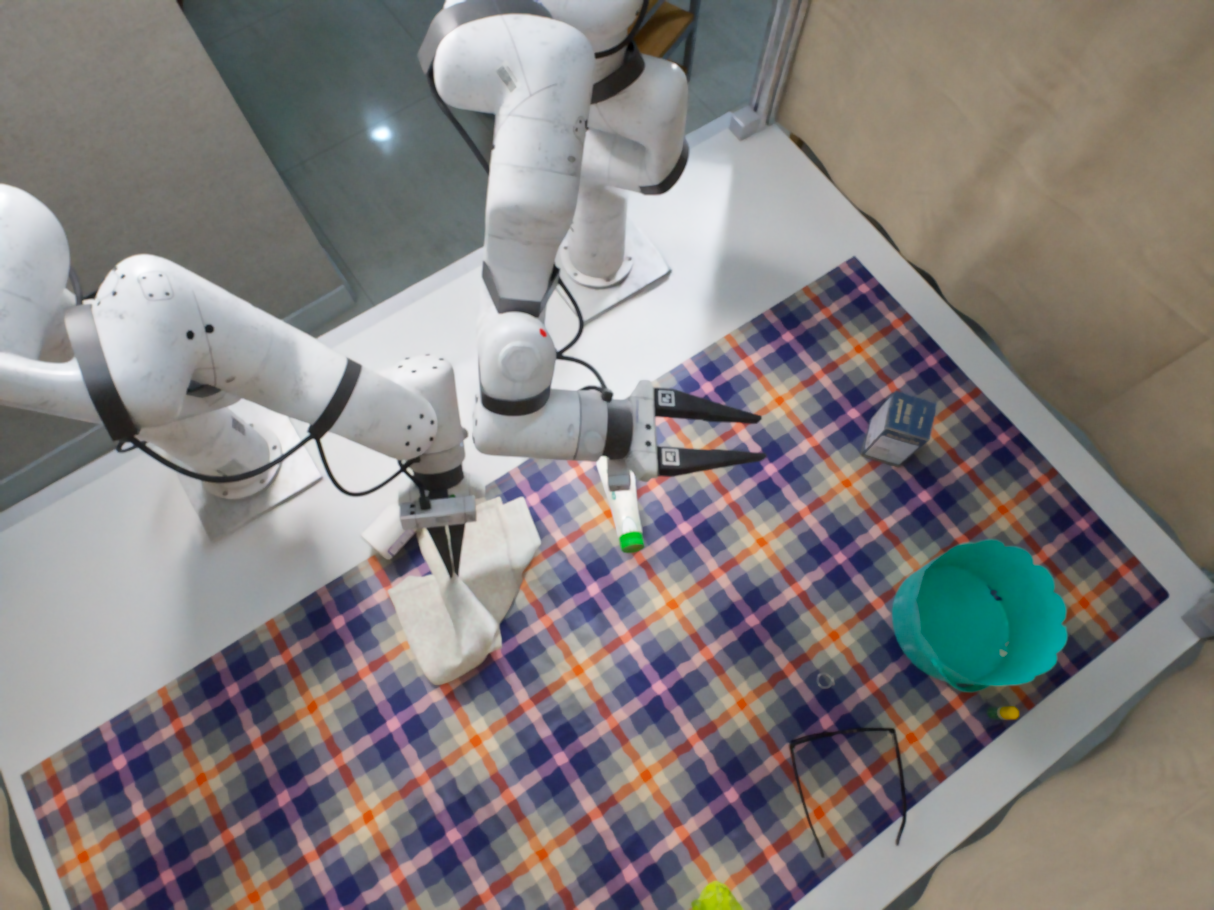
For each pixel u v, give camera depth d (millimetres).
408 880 970
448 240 2202
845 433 1184
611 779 1011
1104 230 964
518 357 714
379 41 2470
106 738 1029
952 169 1109
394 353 1233
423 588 1087
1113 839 786
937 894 934
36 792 1006
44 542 1124
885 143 1194
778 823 993
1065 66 891
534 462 1167
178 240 1612
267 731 1032
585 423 773
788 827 991
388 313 1263
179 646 1072
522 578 1087
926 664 1013
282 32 2483
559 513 1139
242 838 987
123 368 599
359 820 994
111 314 608
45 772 1014
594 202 1083
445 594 1046
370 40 2471
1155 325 970
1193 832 703
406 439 808
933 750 1024
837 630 1079
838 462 1167
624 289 1264
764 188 1347
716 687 1052
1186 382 983
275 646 1071
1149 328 980
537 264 799
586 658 1066
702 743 1027
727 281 1281
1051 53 892
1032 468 1164
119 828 991
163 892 966
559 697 1048
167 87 1344
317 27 2491
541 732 1032
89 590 1100
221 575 1107
